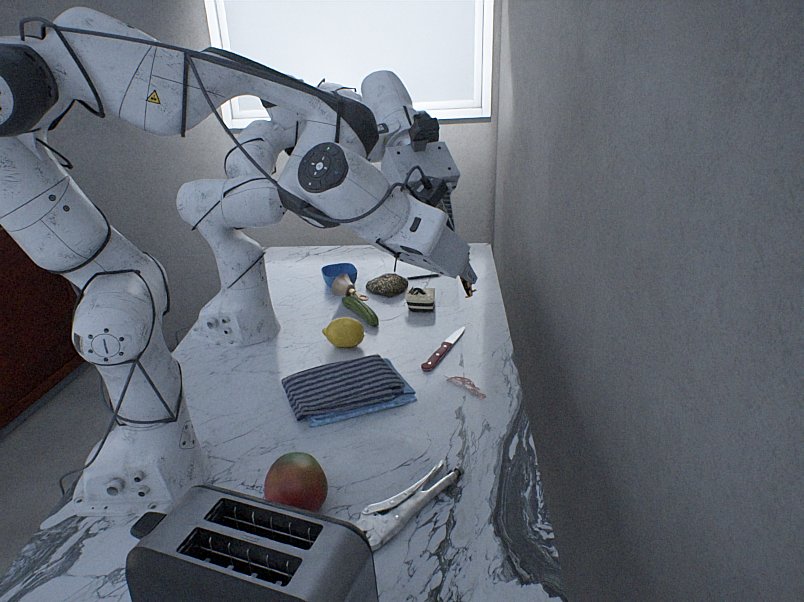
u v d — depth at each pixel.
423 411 1.210
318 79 2.487
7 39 0.726
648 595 1.019
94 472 0.990
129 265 0.917
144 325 0.841
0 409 2.420
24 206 0.792
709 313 0.780
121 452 0.983
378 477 1.046
